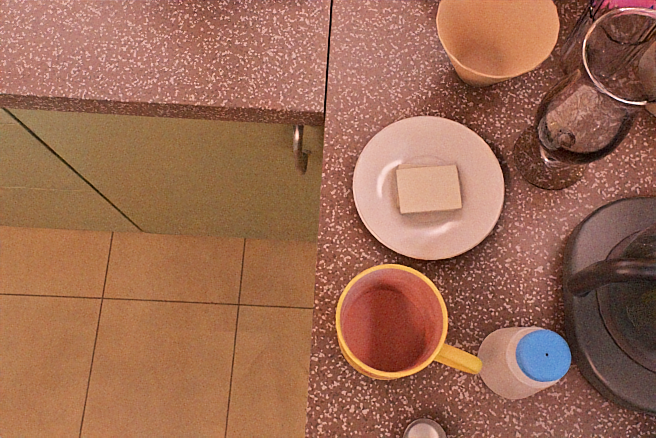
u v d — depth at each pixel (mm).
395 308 636
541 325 645
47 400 1505
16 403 1504
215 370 1521
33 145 969
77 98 708
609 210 638
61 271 1580
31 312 1556
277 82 712
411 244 653
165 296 1565
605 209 639
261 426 1490
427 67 717
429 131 685
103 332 1543
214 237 1602
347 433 619
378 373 535
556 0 738
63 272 1580
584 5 736
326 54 721
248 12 734
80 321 1550
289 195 1131
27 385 1514
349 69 716
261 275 1578
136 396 1507
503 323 646
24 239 1600
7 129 916
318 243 666
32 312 1556
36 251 1593
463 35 701
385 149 680
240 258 1589
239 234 1415
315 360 636
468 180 676
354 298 622
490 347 604
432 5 737
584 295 577
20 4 735
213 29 728
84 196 1203
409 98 708
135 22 730
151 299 1563
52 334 1542
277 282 1574
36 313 1555
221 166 1009
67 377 1518
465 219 663
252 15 733
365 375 633
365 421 622
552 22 641
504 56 708
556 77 714
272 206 1200
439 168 667
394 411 624
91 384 1514
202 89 710
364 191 667
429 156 685
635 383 597
